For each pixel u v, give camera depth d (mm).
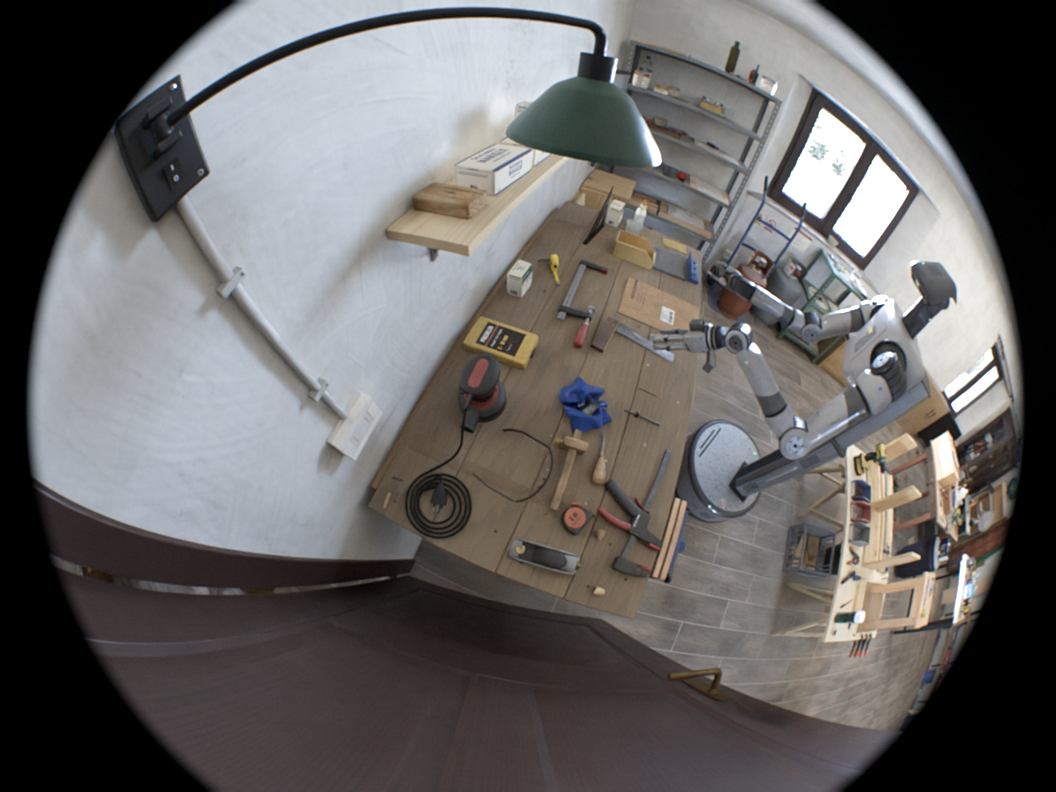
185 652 102
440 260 668
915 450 1793
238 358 278
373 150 322
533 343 893
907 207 666
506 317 969
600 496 750
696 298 1088
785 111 864
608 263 1124
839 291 1688
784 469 985
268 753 64
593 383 885
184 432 214
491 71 399
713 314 2177
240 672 144
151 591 127
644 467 787
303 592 503
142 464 150
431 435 791
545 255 1117
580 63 193
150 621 86
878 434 1835
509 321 962
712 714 272
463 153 520
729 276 940
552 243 1155
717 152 1339
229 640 184
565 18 127
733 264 2184
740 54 668
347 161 293
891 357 360
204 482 255
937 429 1453
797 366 2051
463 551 675
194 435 231
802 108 792
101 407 87
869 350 477
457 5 193
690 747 188
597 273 1091
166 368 172
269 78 105
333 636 375
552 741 239
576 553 687
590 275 1083
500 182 485
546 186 1083
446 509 715
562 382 880
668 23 698
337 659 304
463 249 436
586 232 1214
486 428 809
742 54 659
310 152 231
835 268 1410
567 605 1299
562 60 585
